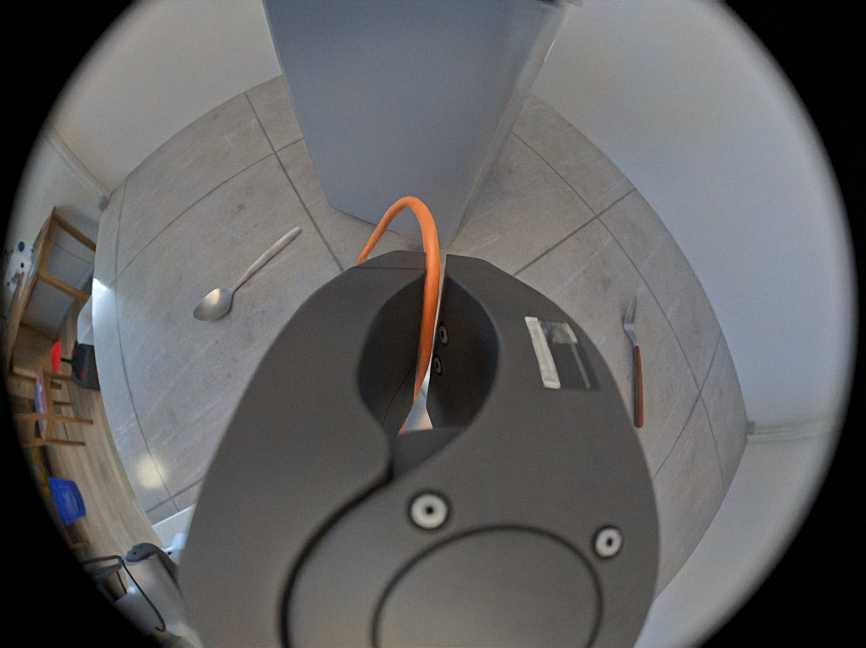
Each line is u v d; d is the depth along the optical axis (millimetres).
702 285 389
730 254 291
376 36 97
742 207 222
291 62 122
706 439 291
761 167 142
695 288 384
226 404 245
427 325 106
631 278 357
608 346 317
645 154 368
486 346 54
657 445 282
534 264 338
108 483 565
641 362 317
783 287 179
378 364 59
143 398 220
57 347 427
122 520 503
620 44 233
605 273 351
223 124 377
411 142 179
